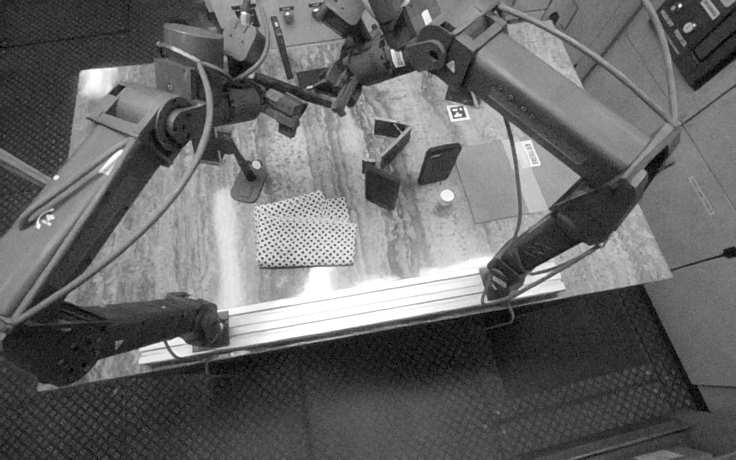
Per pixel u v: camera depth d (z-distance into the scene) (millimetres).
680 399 1488
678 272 1392
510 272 621
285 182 871
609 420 1453
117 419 1408
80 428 1393
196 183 864
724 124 1137
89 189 325
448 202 783
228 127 922
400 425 1427
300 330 712
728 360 1270
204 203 846
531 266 568
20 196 1726
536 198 870
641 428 1368
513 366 1511
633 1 1293
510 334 1557
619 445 1294
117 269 786
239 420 1418
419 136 928
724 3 1048
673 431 1314
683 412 1432
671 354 1546
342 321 721
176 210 838
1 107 1901
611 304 1614
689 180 1278
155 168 383
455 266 809
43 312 311
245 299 771
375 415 1437
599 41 1450
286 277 790
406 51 421
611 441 1347
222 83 443
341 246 801
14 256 297
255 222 819
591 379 1506
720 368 1304
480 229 842
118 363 720
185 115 383
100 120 348
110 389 1444
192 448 1380
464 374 1500
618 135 341
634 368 1526
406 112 954
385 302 736
